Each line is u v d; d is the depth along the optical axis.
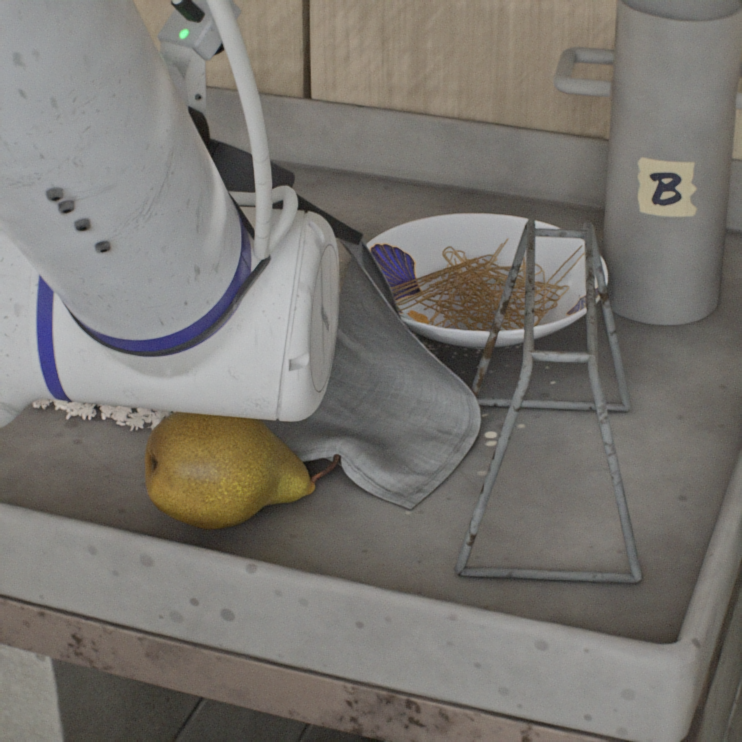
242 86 0.597
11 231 0.653
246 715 1.407
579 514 1.093
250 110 0.616
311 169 1.532
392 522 1.087
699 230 1.261
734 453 1.151
